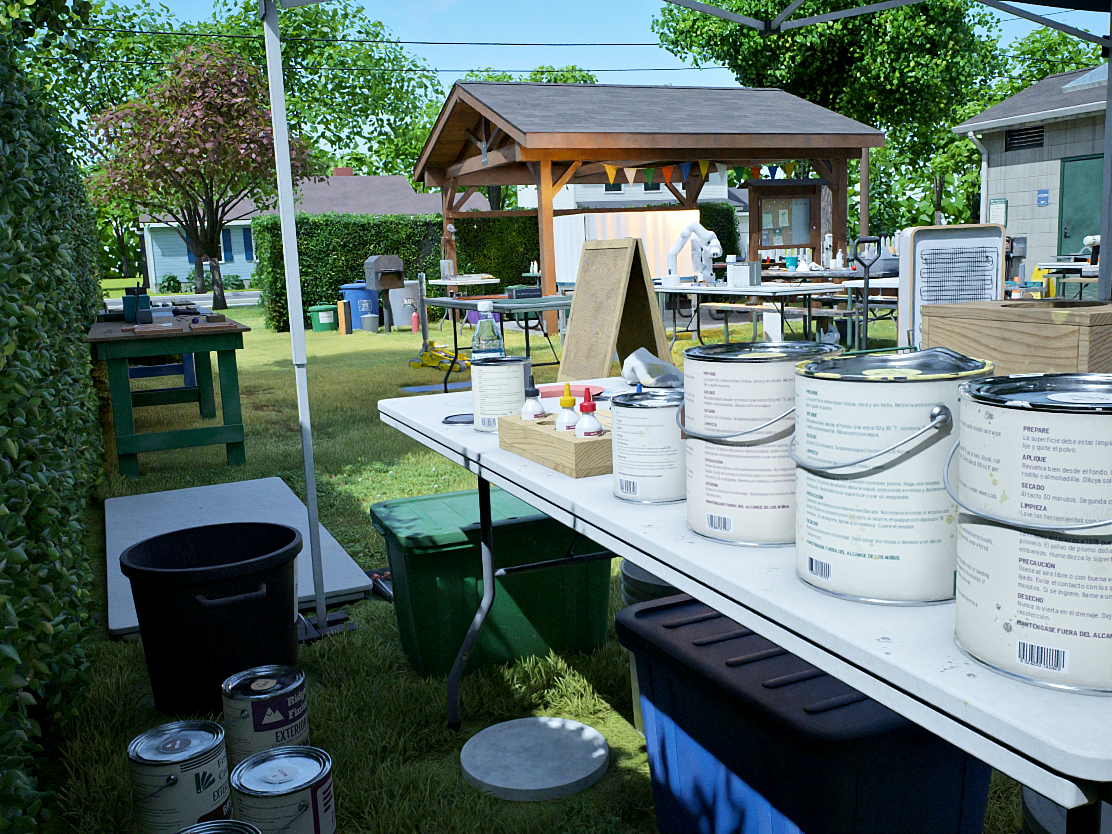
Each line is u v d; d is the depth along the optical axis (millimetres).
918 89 17599
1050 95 14940
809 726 1367
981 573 721
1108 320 966
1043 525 670
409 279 15980
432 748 2202
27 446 1889
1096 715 649
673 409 1211
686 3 3054
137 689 2582
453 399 2214
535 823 1819
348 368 9681
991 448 700
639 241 4163
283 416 7054
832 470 867
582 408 1420
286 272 2717
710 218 17889
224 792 1871
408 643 2633
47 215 3234
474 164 14166
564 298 6657
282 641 2459
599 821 1826
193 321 5692
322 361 10423
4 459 1818
